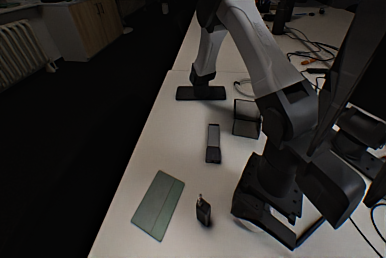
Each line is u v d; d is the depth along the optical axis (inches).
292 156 9.42
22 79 71.37
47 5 74.47
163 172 15.86
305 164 8.13
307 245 11.77
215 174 15.78
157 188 14.74
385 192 3.03
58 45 85.04
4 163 43.67
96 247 11.81
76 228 12.73
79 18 79.83
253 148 17.93
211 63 19.38
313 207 13.58
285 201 10.36
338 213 7.05
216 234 12.30
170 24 140.42
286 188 10.25
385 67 4.70
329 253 11.44
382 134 13.39
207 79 21.89
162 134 19.52
